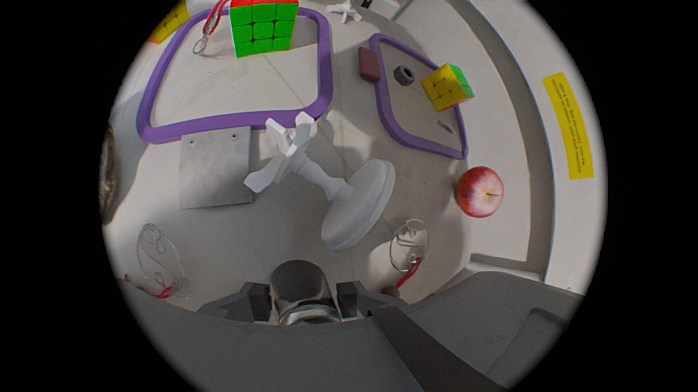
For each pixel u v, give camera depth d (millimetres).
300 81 117
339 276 121
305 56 120
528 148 162
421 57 196
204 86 78
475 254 271
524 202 176
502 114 197
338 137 130
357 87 142
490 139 233
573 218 73
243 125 89
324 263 117
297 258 108
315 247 115
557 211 99
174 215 67
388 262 143
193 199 71
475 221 278
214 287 75
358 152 137
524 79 122
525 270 157
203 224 79
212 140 78
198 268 72
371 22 169
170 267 59
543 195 141
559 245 89
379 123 150
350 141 134
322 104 116
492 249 233
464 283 53
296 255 108
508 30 95
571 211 77
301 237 111
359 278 129
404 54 189
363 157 139
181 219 70
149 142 51
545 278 99
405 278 145
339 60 136
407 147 164
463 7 163
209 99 81
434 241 175
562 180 92
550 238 122
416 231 161
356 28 153
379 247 139
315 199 118
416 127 174
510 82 160
